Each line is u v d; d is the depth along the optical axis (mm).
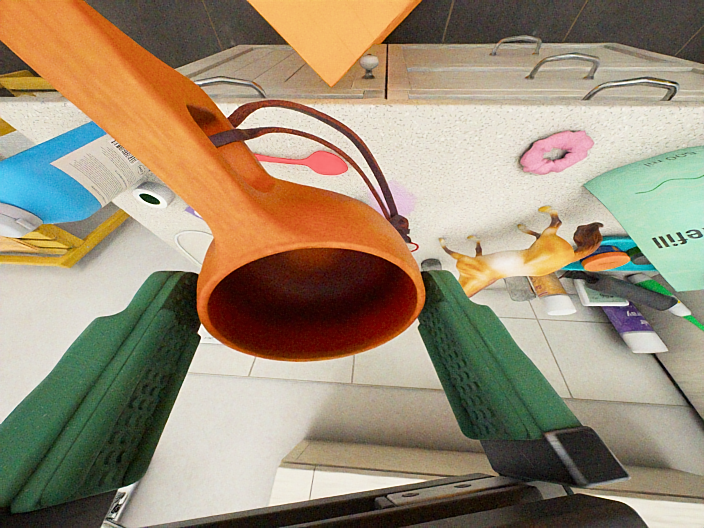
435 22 660
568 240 406
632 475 330
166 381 70
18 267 686
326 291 148
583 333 528
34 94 784
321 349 108
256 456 401
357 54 231
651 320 499
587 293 493
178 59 774
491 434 63
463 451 402
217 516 58
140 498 369
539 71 449
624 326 487
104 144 245
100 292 625
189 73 444
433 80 414
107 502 53
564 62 469
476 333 73
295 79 430
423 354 502
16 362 508
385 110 234
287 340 110
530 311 565
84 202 234
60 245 625
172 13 676
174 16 681
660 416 432
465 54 572
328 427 426
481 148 264
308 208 76
